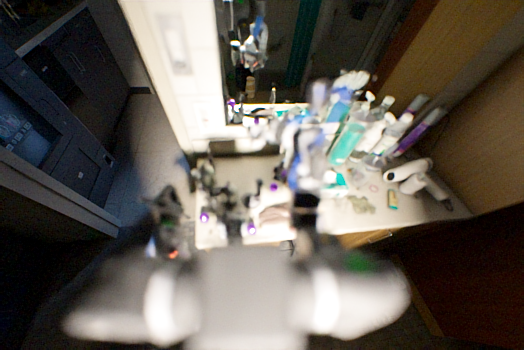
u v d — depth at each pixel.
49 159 1.114
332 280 0.168
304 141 0.323
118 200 1.652
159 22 0.392
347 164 0.785
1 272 1.025
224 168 0.736
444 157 0.750
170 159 1.958
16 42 1.154
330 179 0.645
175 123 0.608
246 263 0.149
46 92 1.140
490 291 0.907
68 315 1.173
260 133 0.389
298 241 0.337
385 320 1.249
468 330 1.014
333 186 0.647
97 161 1.521
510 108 0.565
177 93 0.531
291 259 0.202
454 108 0.701
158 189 1.739
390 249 1.475
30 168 0.882
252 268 0.148
